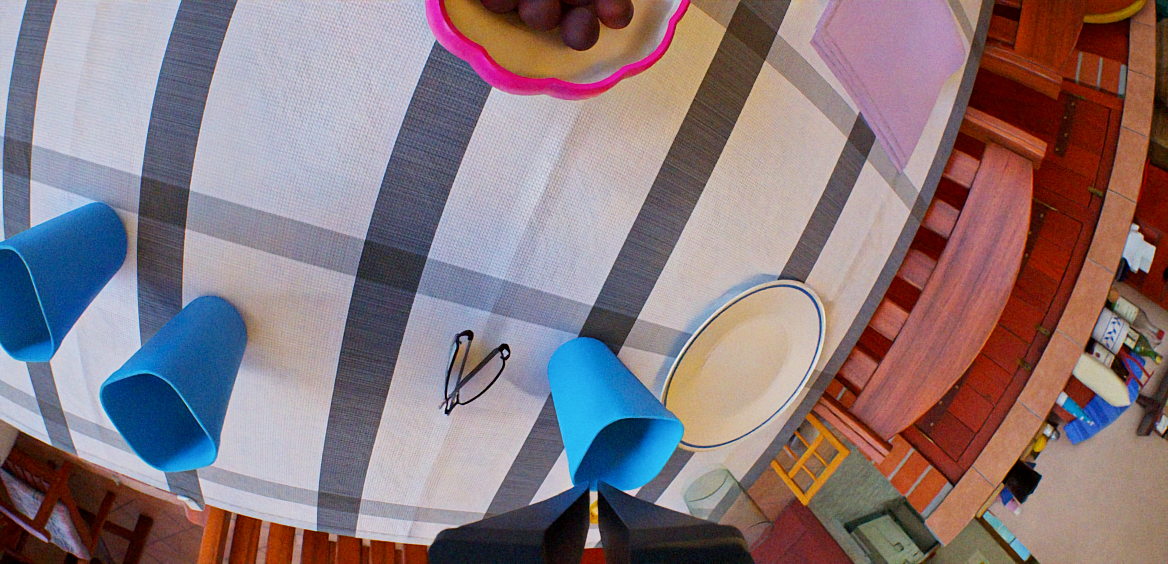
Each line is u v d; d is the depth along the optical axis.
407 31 0.189
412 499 0.343
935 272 0.415
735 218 0.310
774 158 0.297
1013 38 0.304
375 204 0.227
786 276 0.358
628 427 0.293
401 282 0.254
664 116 0.257
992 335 0.774
